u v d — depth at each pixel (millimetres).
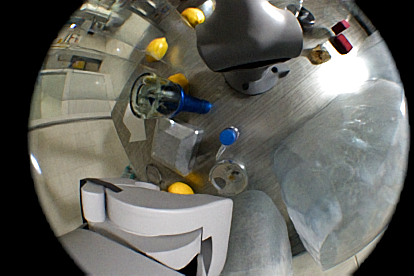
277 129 208
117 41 1382
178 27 226
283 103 198
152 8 763
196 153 253
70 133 579
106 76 1369
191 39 223
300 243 175
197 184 269
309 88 178
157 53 213
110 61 1471
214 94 229
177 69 243
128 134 317
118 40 1370
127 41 1282
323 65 157
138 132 299
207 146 248
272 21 66
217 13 69
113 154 1068
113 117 337
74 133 637
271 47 89
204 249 56
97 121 1021
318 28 134
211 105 234
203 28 85
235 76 194
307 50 162
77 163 573
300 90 184
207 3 193
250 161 229
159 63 254
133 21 1214
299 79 181
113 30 1454
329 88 163
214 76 224
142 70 272
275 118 206
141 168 319
